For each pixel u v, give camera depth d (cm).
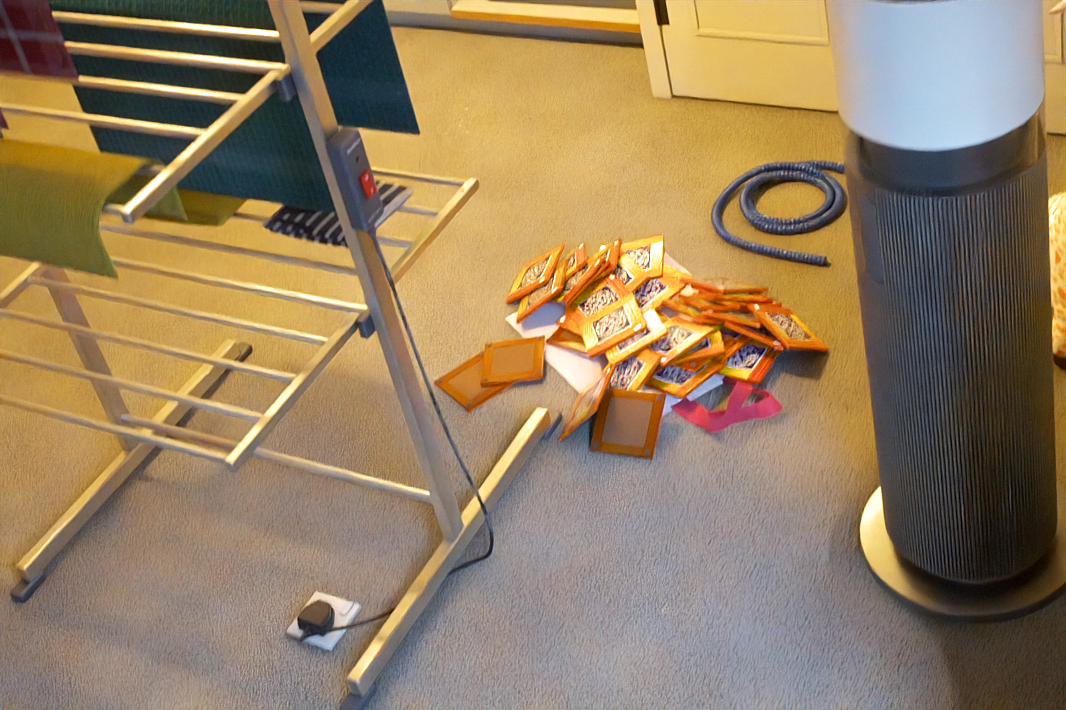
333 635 247.2
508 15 383.8
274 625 252.9
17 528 284.7
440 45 397.5
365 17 245.2
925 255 194.9
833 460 256.0
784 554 242.5
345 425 288.4
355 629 248.7
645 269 296.8
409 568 256.7
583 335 284.9
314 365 221.9
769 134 334.8
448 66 388.0
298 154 238.6
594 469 265.9
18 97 424.2
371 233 219.2
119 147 259.5
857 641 226.9
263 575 262.3
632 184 330.7
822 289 290.7
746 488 255.1
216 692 244.4
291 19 201.7
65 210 191.6
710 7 335.2
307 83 206.1
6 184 197.6
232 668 247.6
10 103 422.4
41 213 193.5
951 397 207.0
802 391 270.4
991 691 215.7
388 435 283.7
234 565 265.6
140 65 244.4
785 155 327.4
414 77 387.1
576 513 258.6
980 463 212.5
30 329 334.7
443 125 366.0
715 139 337.6
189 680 247.5
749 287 288.1
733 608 236.3
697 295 286.9
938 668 220.4
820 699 220.4
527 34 392.5
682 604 238.9
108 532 278.8
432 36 402.3
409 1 397.0
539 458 270.8
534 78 374.5
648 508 256.2
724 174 326.6
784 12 326.9
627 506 257.5
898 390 211.2
